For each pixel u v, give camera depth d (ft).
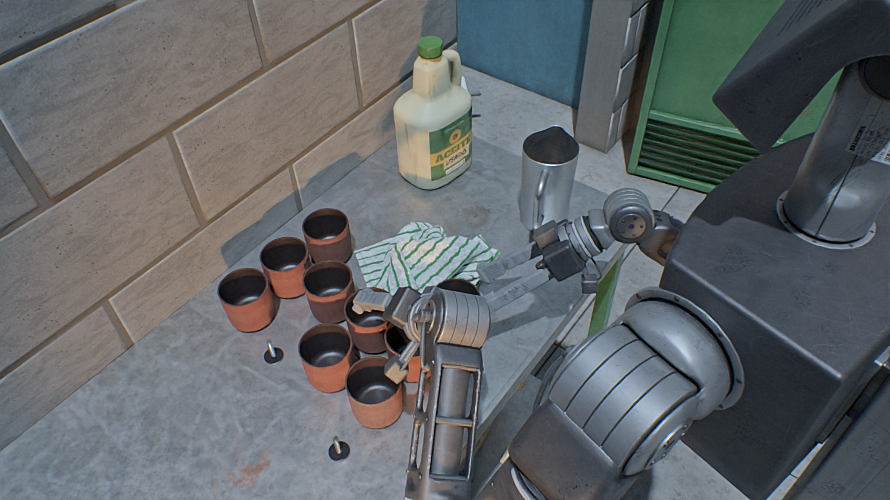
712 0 7.119
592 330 5.335
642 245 3.311
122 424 3.485
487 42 10.268
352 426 3.439
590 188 4.575
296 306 3.970
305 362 3.396
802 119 7.558
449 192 4.590
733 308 1.822
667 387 1.812
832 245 1.940
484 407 3.488
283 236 4.357
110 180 3.259
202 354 3.762
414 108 4.252
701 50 7.523
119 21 2.956
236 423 3.469
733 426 2.053
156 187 3.492
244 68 3.620
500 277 4.072
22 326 3.209
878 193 1.814
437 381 2.525
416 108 4.247
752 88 1.586
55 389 3.520
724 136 8.087
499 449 5.800
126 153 3.271
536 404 2.107
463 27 10.380
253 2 3.493
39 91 2.807
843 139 1.790
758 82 1.569
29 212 3.003
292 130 4.118
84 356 3.582
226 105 3.630
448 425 2.535
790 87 1.533
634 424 1.778
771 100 1.577
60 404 3.575
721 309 1.856
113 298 3.571
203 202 3.789
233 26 3.449
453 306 2.584
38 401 3.466
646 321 1.950
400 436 3.394
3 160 2.814
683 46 7.579
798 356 1.722
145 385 3.638
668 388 1.810
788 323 1.769
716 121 8.013
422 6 4.627
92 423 3.494
